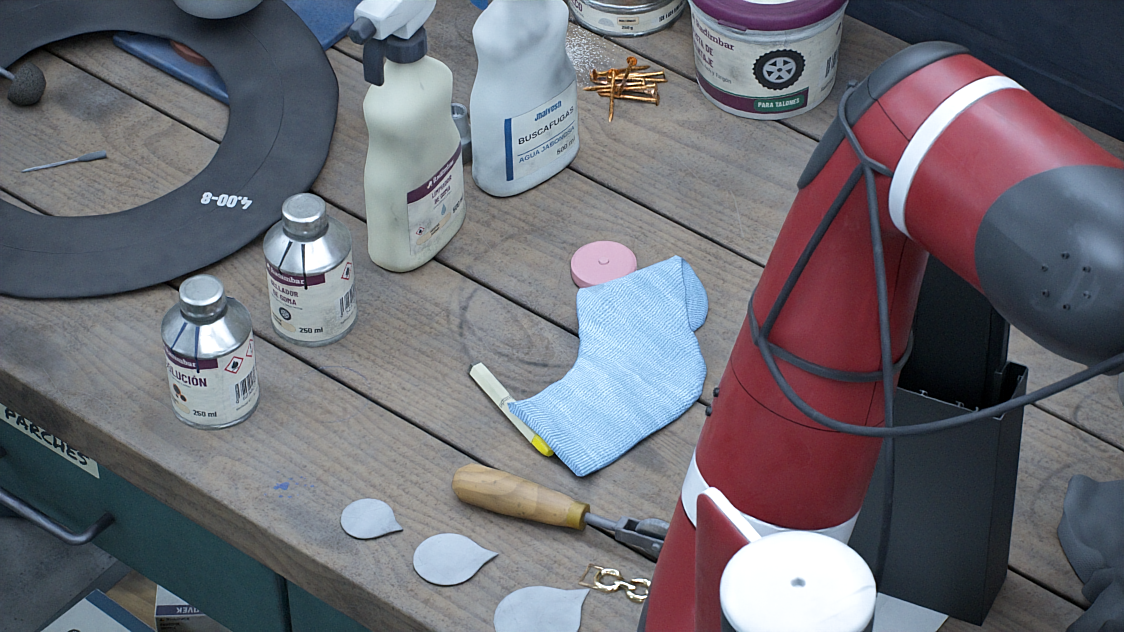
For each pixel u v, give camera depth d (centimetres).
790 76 267.0
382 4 242.3
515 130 259.6
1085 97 270.3
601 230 261.4
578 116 271.4
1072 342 178.8
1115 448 243.4
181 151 269.3
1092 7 264.3
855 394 196.0
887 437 181.2
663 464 243.2
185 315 242.2
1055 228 177.8
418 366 251.1
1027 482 241.1
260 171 263.9
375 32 242.0
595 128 270.2
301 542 238.5
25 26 277.1
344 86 274.7
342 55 277.6
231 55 273.2
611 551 237.2
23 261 258.7
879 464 225.3
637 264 258.5
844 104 188.9
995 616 232.1
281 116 267.7
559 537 238.3
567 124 263.5
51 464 265.3
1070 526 236.3
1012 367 221.6
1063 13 266.6
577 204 263.7
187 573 260.9
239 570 255.1
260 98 269.6
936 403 219.1
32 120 272.5
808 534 179.7
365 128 270.8
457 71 275.8
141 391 249.8
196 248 258.6
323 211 247.1
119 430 246.9
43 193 266.0
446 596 234.5
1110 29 264.3
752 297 197.6
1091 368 177.5
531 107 259.1
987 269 181.0
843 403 196.0
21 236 260.6
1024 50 271.9
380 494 241.7
